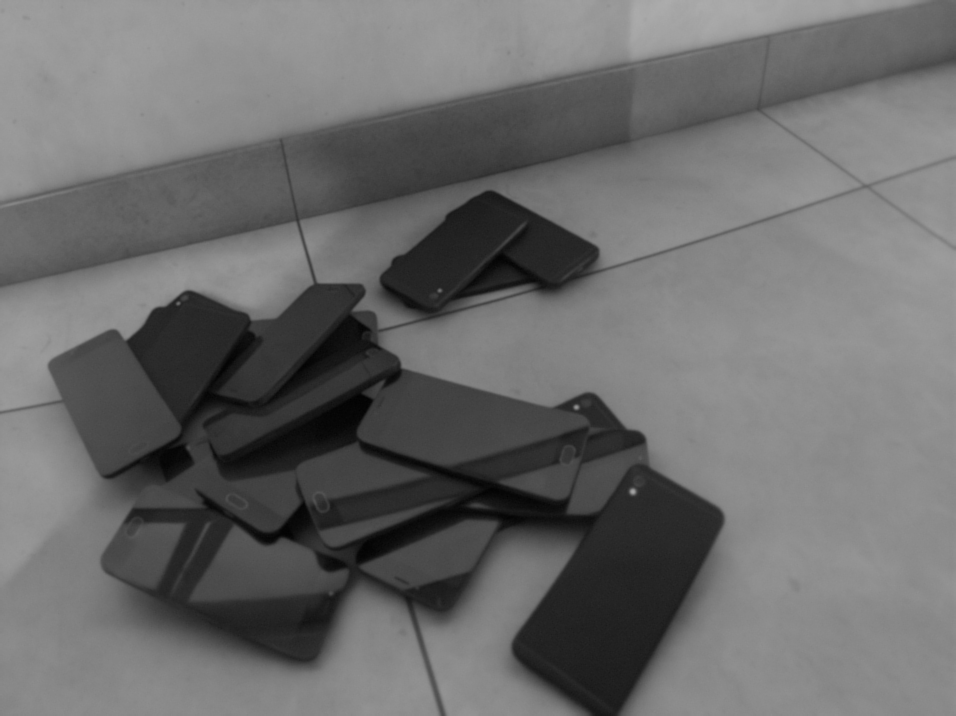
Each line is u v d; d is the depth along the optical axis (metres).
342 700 0.355
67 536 0.470
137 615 0.414
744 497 0.416
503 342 0.579
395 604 0.402
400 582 0.399
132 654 0.390
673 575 0.363
